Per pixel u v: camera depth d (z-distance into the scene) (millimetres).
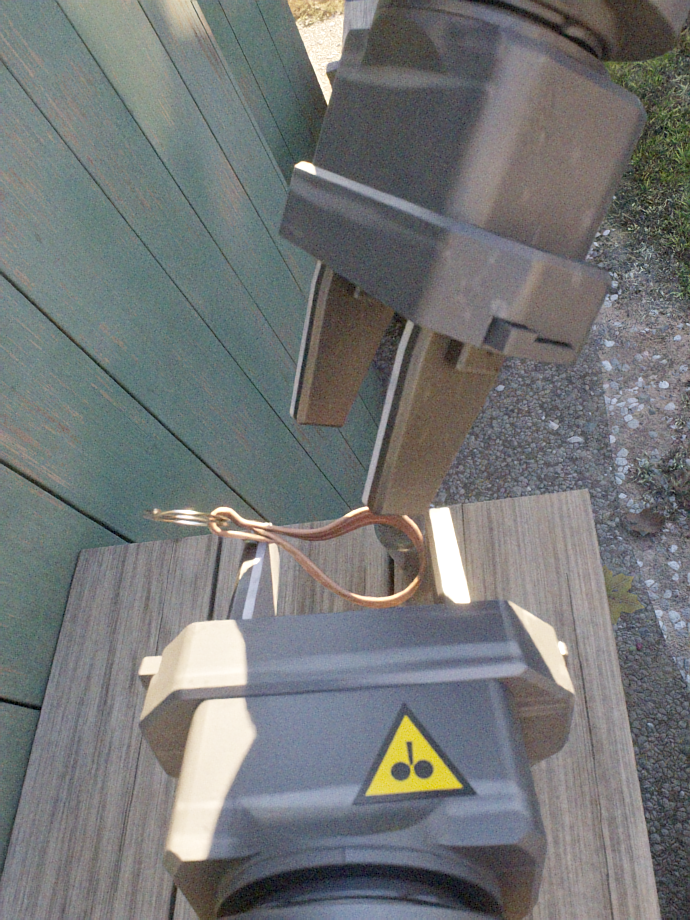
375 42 167
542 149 142
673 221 1524
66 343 509
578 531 366
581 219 157
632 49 170
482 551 379
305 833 131
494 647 166
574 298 146
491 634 169
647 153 1653
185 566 445
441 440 185
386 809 137
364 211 168
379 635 173
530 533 375
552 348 146
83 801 385
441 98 147
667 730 1027
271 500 835
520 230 150
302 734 155
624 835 290
